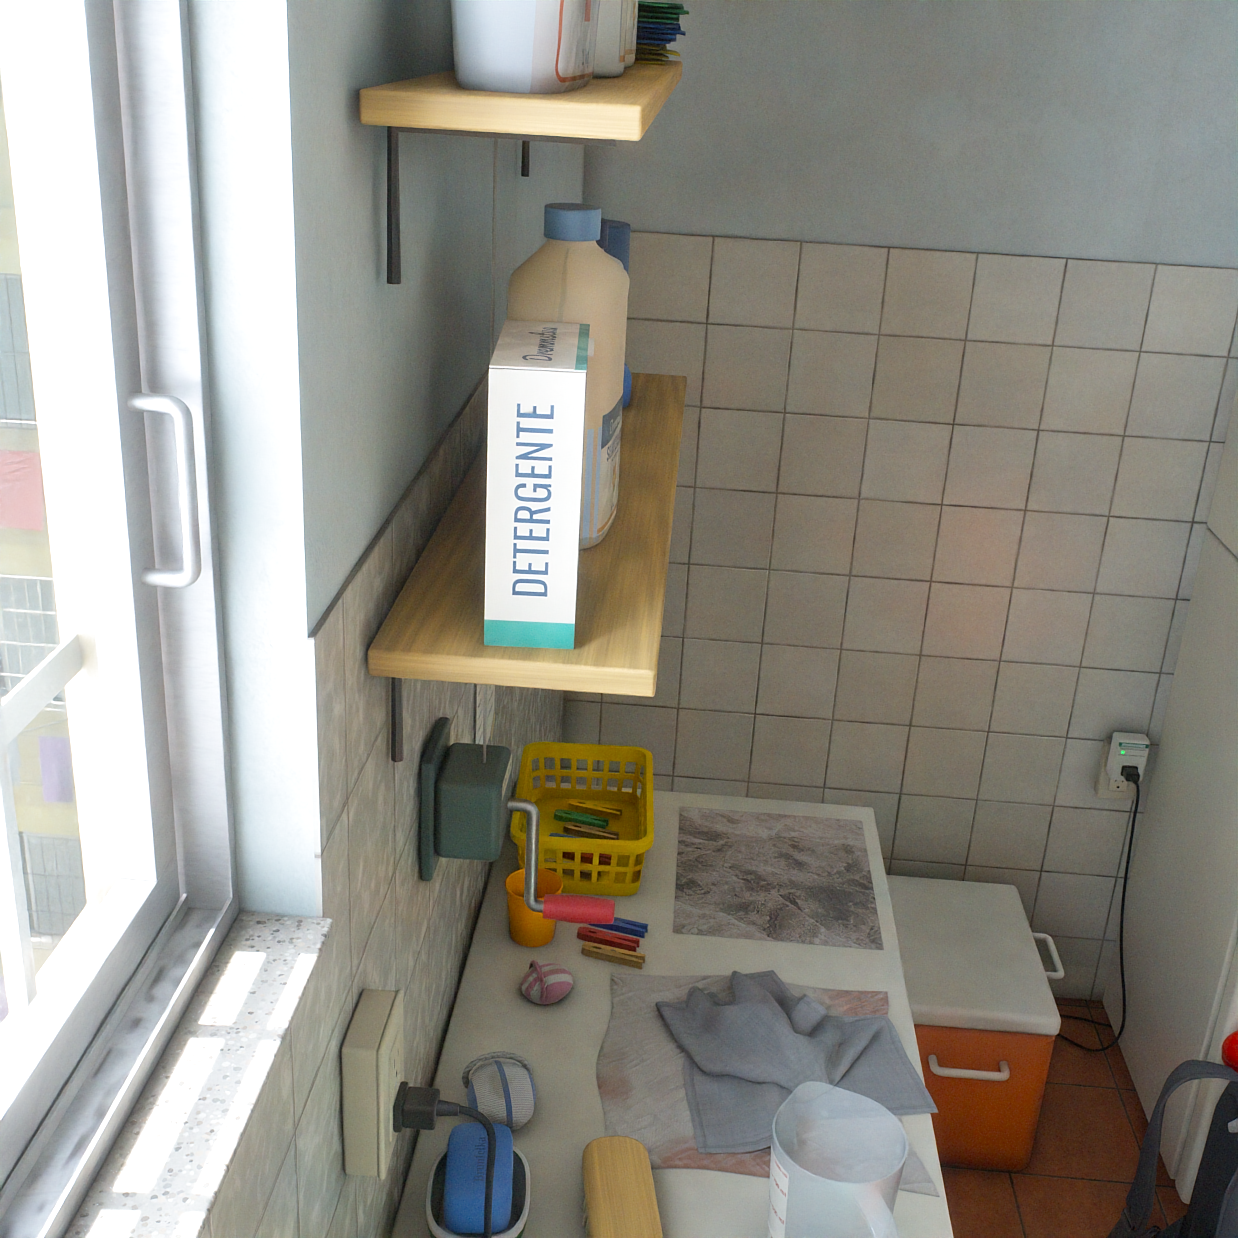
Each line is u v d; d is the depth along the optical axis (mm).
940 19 2359
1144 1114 2735
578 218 1141
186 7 733
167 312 783
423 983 1373
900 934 2658
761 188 2478
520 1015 1557
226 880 919
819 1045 1471
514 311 1135
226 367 805
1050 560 2690
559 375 943
